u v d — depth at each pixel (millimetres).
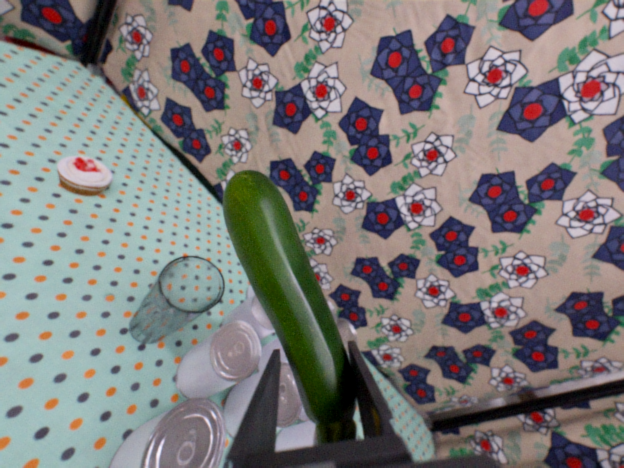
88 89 528
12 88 405
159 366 326
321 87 480
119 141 506
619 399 532
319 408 114
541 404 587
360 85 462
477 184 474
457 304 572
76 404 254
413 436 648
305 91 495
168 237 456
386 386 694
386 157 490
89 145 448
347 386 121
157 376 318
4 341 244
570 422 550
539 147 427
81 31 521
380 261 596
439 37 412
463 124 440
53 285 296
